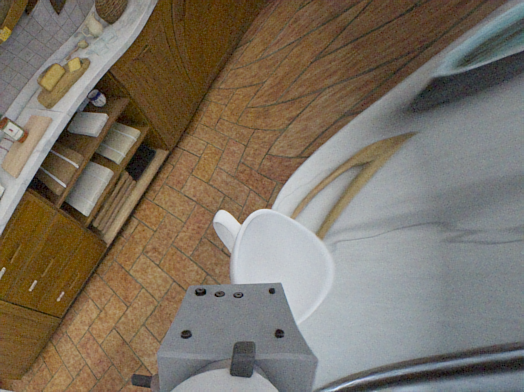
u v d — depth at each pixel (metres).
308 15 1.083
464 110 0.297
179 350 0.117
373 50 0.903
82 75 1.082
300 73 1.017
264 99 1.087
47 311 1.780
